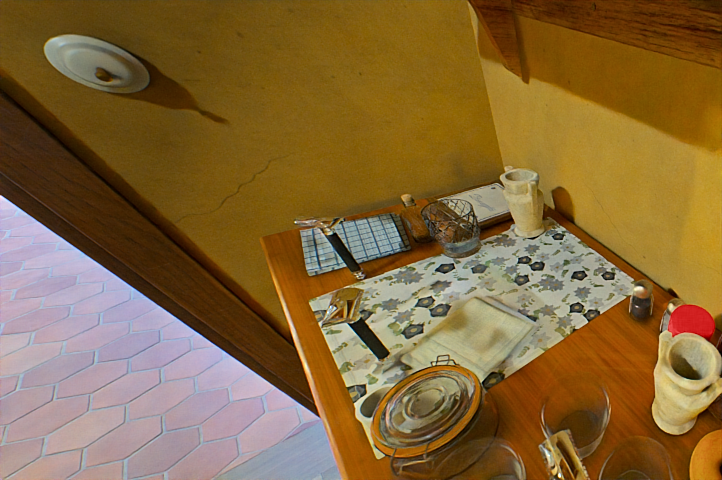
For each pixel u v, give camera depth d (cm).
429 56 67.5
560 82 58.5
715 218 48.0
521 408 41.1
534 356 47.0
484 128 83.1
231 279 62.2
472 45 72.2
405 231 64.9
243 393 112.6
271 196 60.6
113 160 46.7
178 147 50.3
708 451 36.5
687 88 41.7
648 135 49.8
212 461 97.1
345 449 35.0
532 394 42.7
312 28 54.2
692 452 39.9
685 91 42.0
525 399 42.0
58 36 39.5
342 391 39.5
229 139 53.6
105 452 95.1
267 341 70.5
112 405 104.4
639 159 53.4
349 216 66.0
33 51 39.2
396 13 60.7
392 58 63.4
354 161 67.1
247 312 65.5
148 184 49.9
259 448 101.2
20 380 106.2
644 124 49.3
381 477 33.5
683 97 42.6
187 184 52.7
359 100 62.9
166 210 52.5
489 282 57.2
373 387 40.4
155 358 117.4
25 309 124.4
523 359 46.4
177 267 55.5
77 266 142.4
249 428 104.9
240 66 50.8
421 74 68.0
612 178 60.6
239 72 51.0
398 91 66.6
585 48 50.7
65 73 40.8
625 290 60.7
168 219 53.1
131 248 51.0
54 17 39.1
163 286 55.4
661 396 37.1
